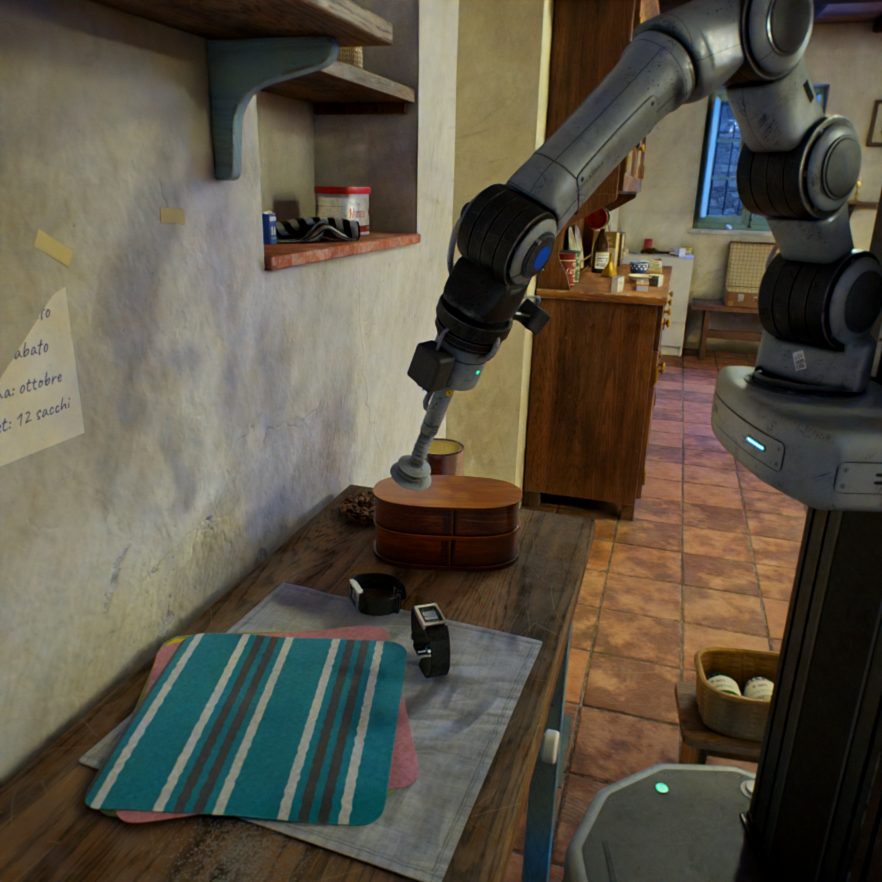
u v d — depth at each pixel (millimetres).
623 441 2943
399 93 1343
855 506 728
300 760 645
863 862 963
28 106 591
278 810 595
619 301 2767
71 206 645
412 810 604
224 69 795
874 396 854
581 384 2926
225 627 849
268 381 1002
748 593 2504
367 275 1284
